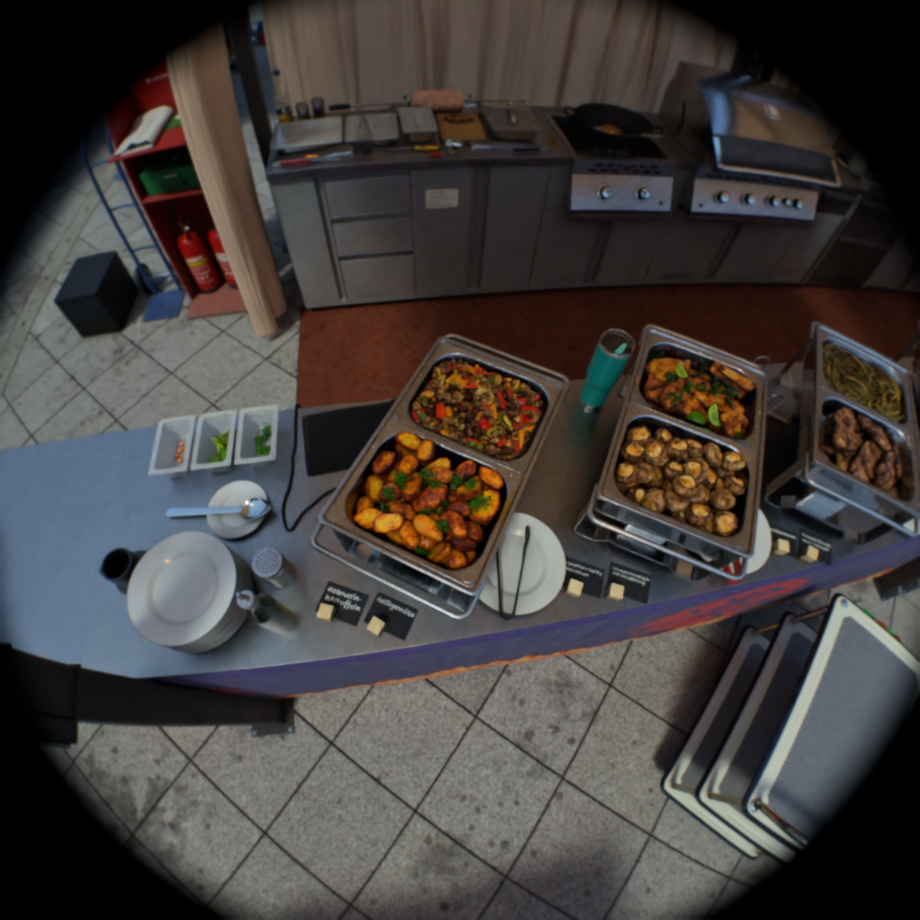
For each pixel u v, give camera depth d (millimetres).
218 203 1798
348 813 1483
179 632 851
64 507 1078
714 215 2306
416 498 899
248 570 1009
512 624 1000
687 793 1320
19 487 1097
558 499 1159
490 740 1630
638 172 2157
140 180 2058
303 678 1126
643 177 2151
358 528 859
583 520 1133
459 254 2486
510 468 937
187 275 2629
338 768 1556
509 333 2664
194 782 1488
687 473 941
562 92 2520
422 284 2624
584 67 2360
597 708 1700
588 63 2345
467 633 986
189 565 929
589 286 2838
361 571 835
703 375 1139
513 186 2178
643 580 1061
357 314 2688
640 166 2128
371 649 960
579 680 1748
